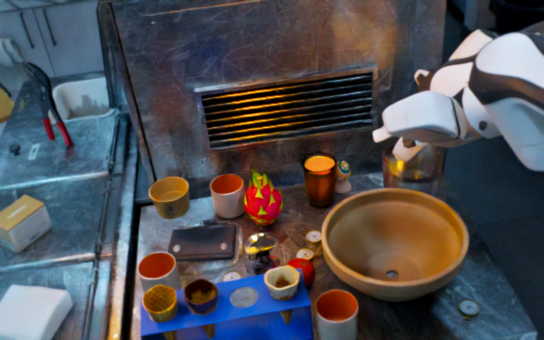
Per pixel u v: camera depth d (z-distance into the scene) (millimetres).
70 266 1402
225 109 1502
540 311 2325
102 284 1356
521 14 3290
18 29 2948
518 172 2981
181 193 1460
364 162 1649
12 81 3074
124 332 1310
